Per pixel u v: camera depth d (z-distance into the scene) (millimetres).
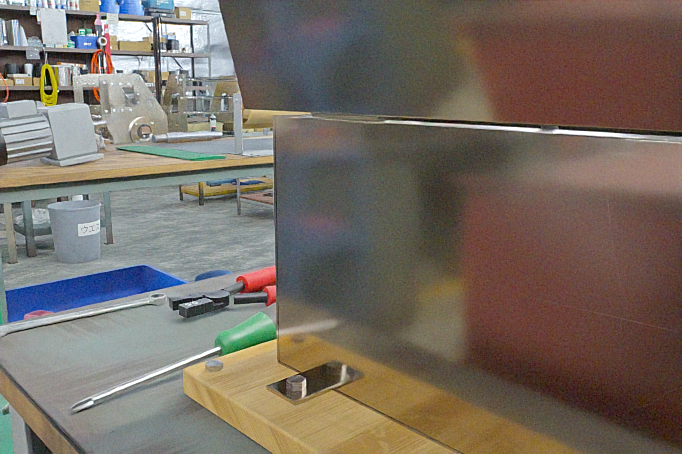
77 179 1682
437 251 322
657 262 244
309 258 398
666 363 246
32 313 2114
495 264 297
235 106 2091
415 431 351
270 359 446
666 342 245
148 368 474
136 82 6703
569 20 223
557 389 283
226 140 2657
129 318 575
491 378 308
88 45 8642
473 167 299
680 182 233
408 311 342
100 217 4314
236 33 364
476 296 308
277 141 404
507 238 291
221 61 13857
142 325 559
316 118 375
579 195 263
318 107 338
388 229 344
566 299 273
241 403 384
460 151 303
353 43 302
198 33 13387
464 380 321
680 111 209
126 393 436
